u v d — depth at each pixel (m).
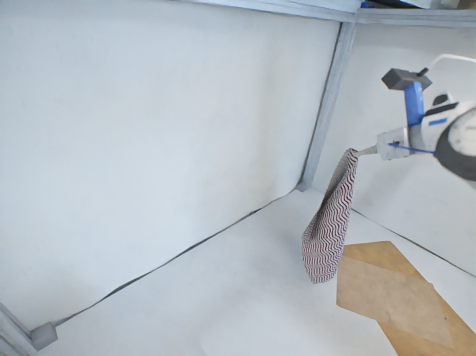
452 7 3.829
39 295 0.555
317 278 0.728
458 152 0.281
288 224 0.993
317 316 0.681
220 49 0.572
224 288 0.735
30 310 0.554
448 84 0.714
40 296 0.558
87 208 0.537
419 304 0.729
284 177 1.085
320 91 0.961
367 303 0.721
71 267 0.570
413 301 0.736
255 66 0.664
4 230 0.448
